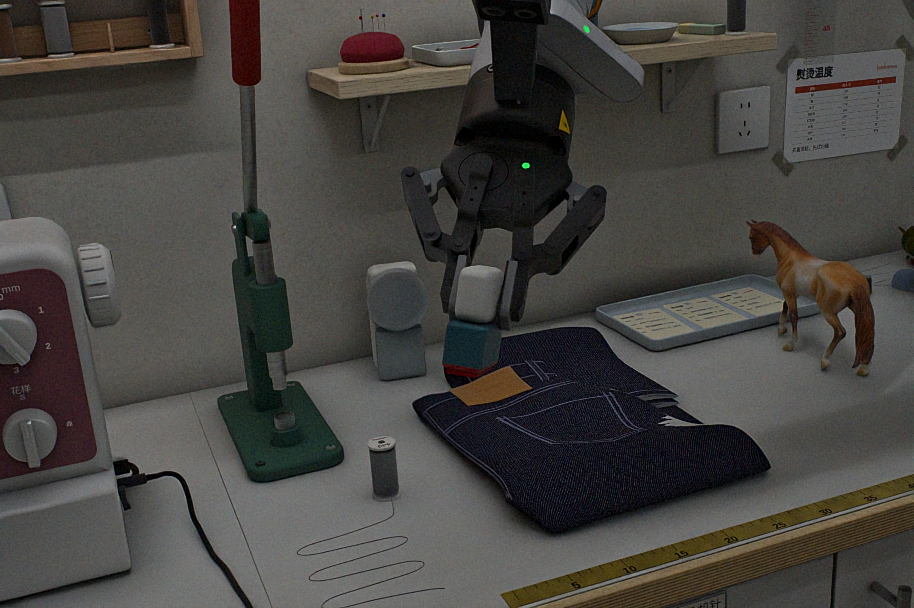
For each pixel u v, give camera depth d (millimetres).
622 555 899
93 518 888
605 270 1471
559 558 901
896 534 988
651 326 1398
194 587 893
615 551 905
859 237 1625
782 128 1515
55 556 885
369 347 1370
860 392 1176
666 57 1253
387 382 1285
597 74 675
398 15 1262
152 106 1187
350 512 995
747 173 1514
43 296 855
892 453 1039
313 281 1317
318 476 1067
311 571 905
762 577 939
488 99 665
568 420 1084
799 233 1580
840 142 1558
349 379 1302
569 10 645
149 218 1221
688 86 1438
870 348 1157
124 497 950
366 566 907
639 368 1278
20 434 859
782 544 906
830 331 1354
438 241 643
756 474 1016
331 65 1249
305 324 1329
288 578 897
